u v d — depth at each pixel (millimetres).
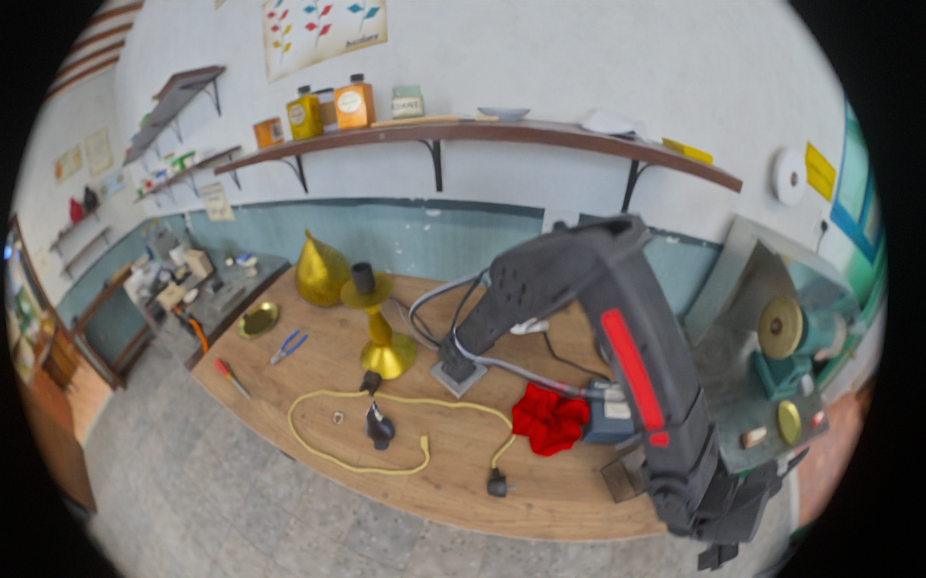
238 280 861
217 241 1104
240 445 1034
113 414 809
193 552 385
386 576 610
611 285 145
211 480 807
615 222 185
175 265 1055
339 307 715
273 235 911
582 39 318
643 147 241
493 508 314
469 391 498
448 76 445
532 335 603
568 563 595
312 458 379
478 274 269
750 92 193
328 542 711
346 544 717
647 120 369
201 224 1070
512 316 246
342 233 796
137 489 476
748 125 244
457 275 767
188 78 378
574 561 595
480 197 602
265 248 981
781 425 209
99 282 937
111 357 1034
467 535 776
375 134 337
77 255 612
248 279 861
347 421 447
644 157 248
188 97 530
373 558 677
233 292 791
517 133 288
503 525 288
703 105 287
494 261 217
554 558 631
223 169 457
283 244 924
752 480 82
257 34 411
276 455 1033
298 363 558
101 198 835
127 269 1181
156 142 782
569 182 514
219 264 986
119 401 941
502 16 333
